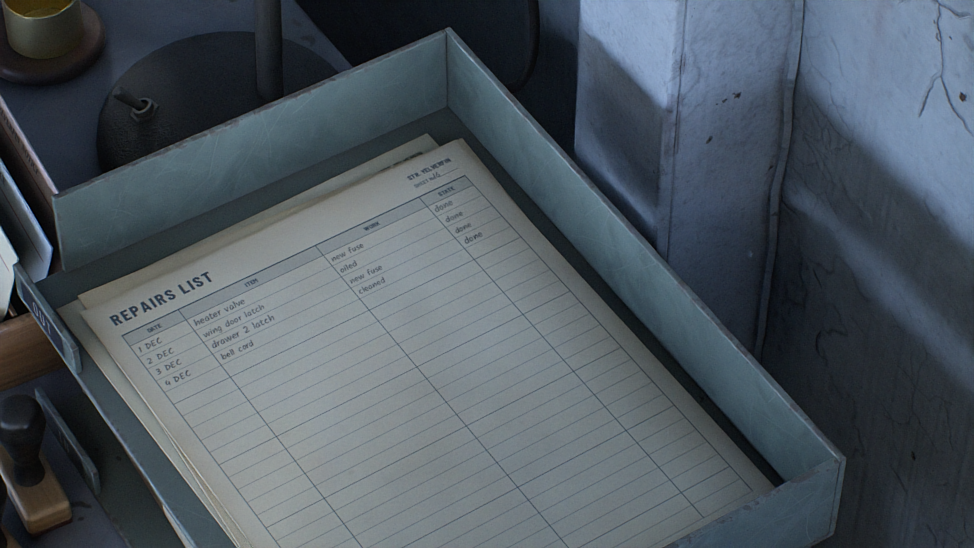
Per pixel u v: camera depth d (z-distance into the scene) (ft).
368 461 4.057
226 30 5.192
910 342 4.547
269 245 4.359
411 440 4.085
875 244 4.519
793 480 3.836
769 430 4.017
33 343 4.528
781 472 4.038
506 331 4.235
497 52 5.542
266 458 4.061
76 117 5.028
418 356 4.199
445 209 4.415
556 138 5.458
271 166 4.442
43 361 4.570
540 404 4.134
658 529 3.972
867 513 4.929
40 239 4.479
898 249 4.460
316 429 4.099
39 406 4.274
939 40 4.109
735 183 4.648
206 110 4.874
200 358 4.195
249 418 4.114
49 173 4.928
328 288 4.296
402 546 3.949
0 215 4.611
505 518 3.985
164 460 4.073
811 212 4.665
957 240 4.290
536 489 4.022
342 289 4.294
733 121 4.527
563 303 4.275
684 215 4.624
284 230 4.382
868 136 4.401
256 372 4.176
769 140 4.622
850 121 4.431
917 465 4.694
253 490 4.019
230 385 4.158
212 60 4.987
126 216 4.324
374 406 4.130
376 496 4.012
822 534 3.971
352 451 4.070
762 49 4.442
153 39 5.174
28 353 4.539
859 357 4.722
